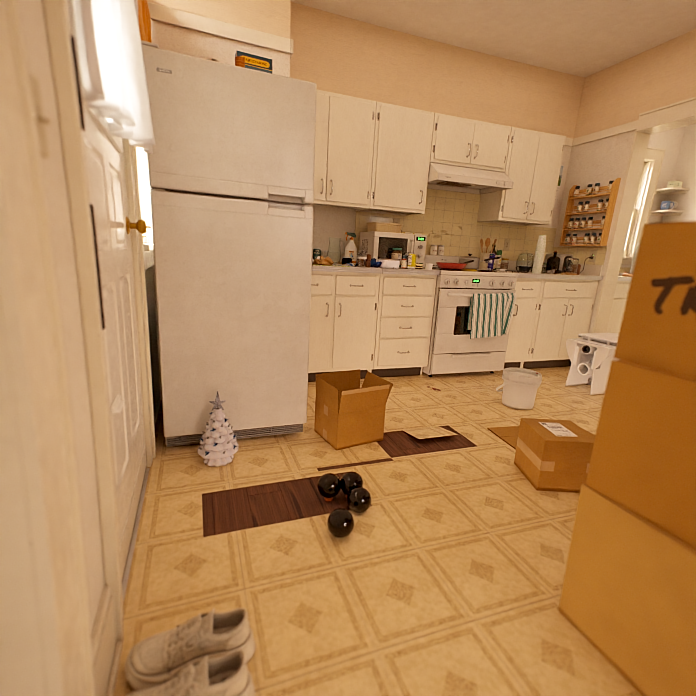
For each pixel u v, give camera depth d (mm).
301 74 3211
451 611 1237
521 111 3938
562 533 1621
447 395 3131
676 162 4757
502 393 3252
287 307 2058
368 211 3649
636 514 1043
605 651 1131
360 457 2111
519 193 3769
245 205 1880
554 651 1139
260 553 1421
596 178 3985
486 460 2157
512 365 3963
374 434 2279
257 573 1335
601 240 3865
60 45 773
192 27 2321
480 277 3441
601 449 1117
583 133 4106
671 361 975
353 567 1380
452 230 3977
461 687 1030
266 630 1145
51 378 625
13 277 515
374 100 3445
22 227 543
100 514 993
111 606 1024
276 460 2037
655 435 994
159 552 1407
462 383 3452
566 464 1878
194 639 1014
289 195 1937
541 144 3726
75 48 854
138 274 1719
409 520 1636
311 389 3096
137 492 1603
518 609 1261
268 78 1796
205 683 902
